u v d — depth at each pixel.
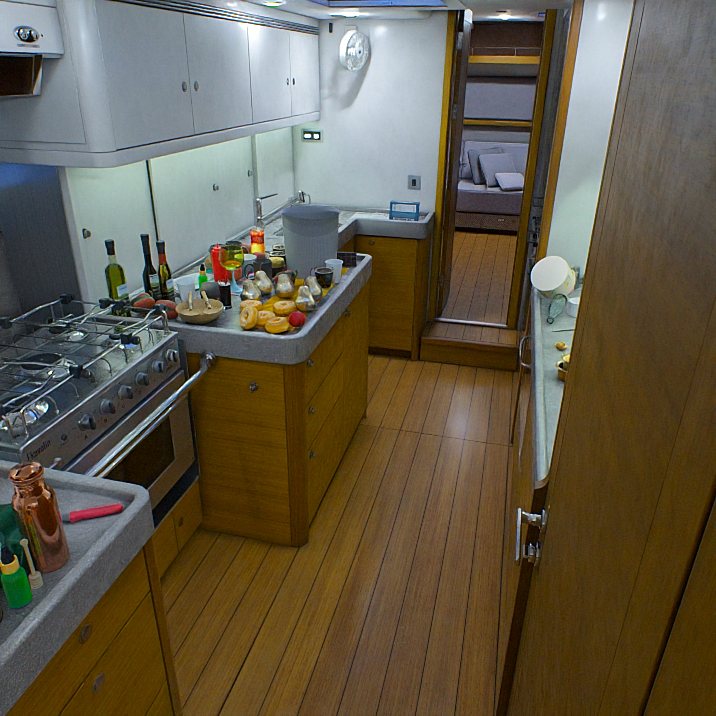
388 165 3.936
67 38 1.804
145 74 2.079
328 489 2.858
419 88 3.699
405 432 3.315
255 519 2.498
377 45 3.657
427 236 3.871
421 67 3.648
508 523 2.661
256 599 2.263
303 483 2.391
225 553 2.474
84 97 1.869
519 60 6.182
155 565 1.406
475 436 3.289
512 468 2.884
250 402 2.254
